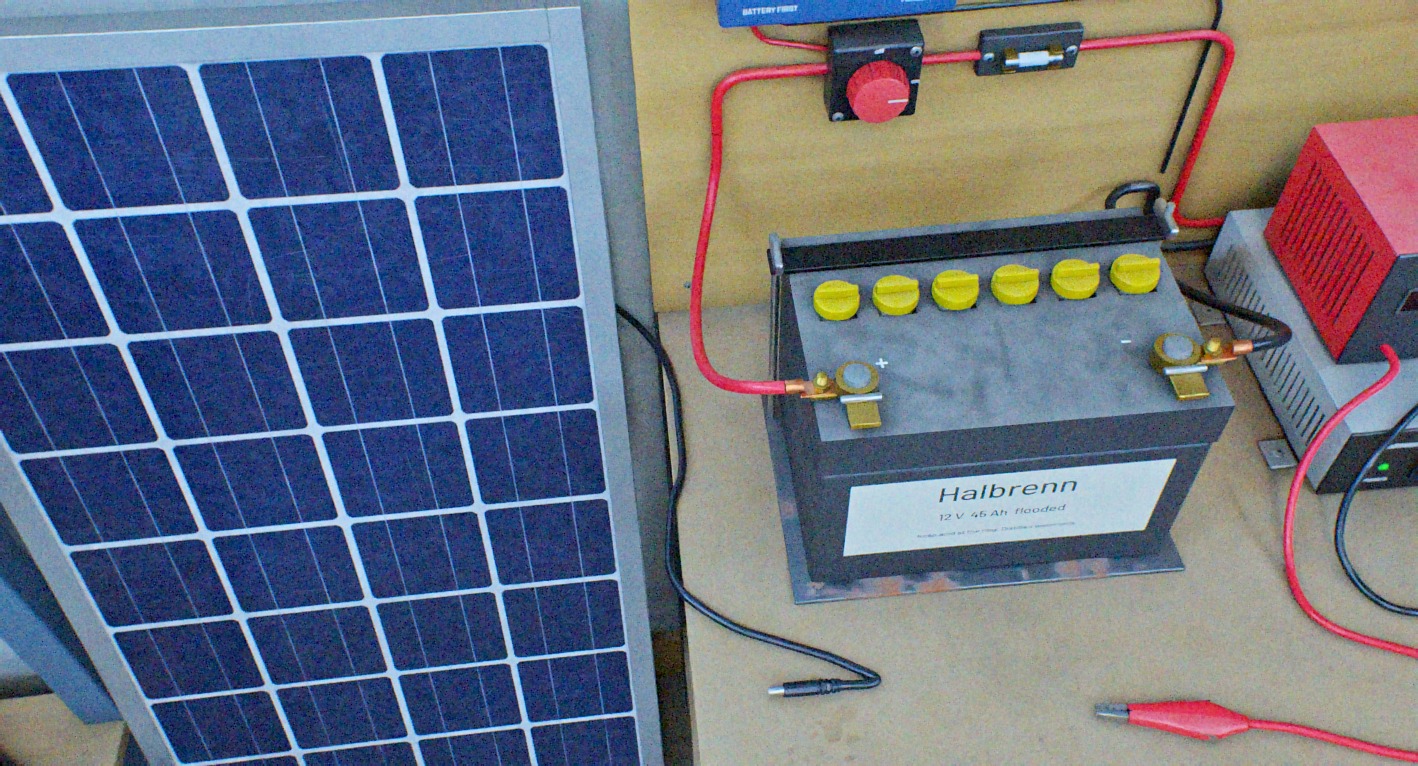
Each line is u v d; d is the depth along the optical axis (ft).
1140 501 2.645
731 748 2.564
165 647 3.787
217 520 3.480
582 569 3.758
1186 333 2.530
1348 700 2.621
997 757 2.547
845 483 2.488
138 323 3.045
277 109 2.728
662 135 2.888
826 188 3.067
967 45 2.787
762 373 3.207
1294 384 2.966
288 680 3.942
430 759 4.280
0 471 3.280
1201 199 3.236
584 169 2.874
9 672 4.649
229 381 3.181
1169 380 2.418
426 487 3.480
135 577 3.588
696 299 2.824
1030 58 2.757
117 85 2.664
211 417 3.249
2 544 3.741
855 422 2.355
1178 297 2.594
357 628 3.822
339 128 2.768
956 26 2.745
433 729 4.178
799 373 2.620
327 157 2.810
